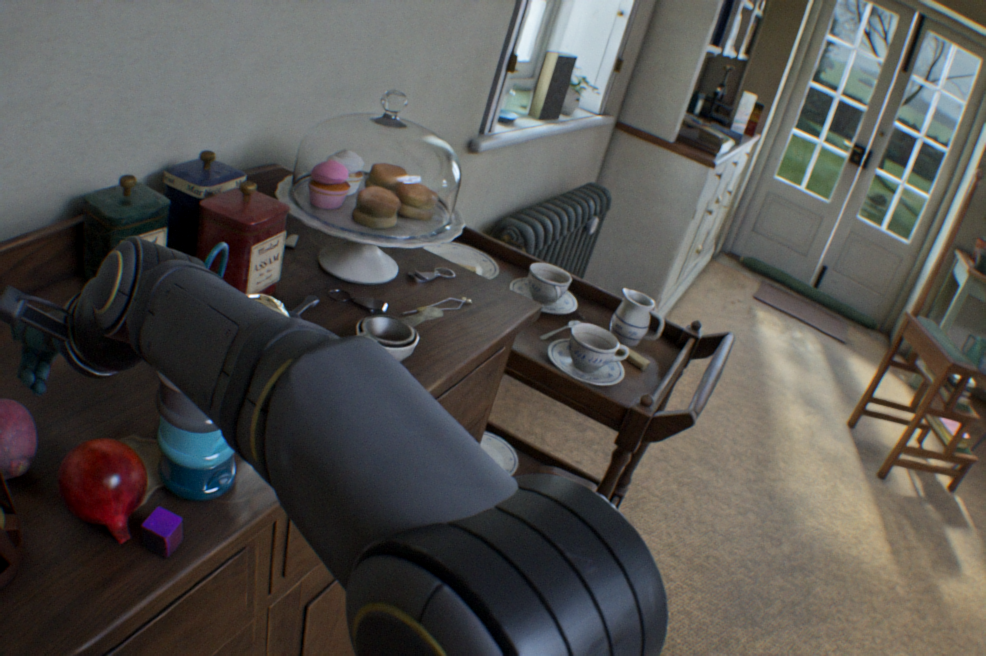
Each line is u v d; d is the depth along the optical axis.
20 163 0.695
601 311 1.566
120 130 0.820
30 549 0.469
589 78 2.491
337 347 0.264
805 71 3.970
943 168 3.752
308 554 0.761
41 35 0.634
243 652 0.726
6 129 0.653
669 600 1.824
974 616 2.002
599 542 0.216
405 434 0.238
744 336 3.490
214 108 0.960
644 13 2.485
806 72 3.969
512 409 2.414
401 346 0.834
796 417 2.909
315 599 0.871
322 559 0.252
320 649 0.969
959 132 3.619
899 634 1.868
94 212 0.734
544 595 0.193
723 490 2.323
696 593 1.870
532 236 1.981
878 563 2.163
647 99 2.710
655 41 2.606
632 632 0.208
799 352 3.527
